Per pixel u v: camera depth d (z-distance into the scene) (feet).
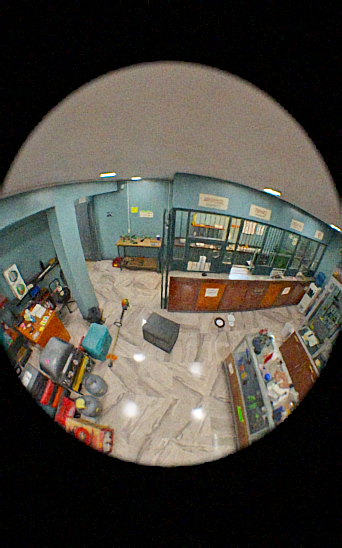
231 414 3.733
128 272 13.294
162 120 0.863
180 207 6.237
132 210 12.115
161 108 0.658
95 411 3.074
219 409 4.071
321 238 6.053
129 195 11.389
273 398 2.141
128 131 1.071
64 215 4.958
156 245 11.906
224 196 5.807
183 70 0.272
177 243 12.544
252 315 9.131
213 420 3.646
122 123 0.860
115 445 2.445
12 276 4.126
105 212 12.179
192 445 2.730
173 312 9.532
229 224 6.571
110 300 9.950
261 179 2.677
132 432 3.129
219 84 0.326
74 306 8.790
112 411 3.787
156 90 0.442
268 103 0.318
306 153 0.557
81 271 6.932
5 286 3.880
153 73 0.296
